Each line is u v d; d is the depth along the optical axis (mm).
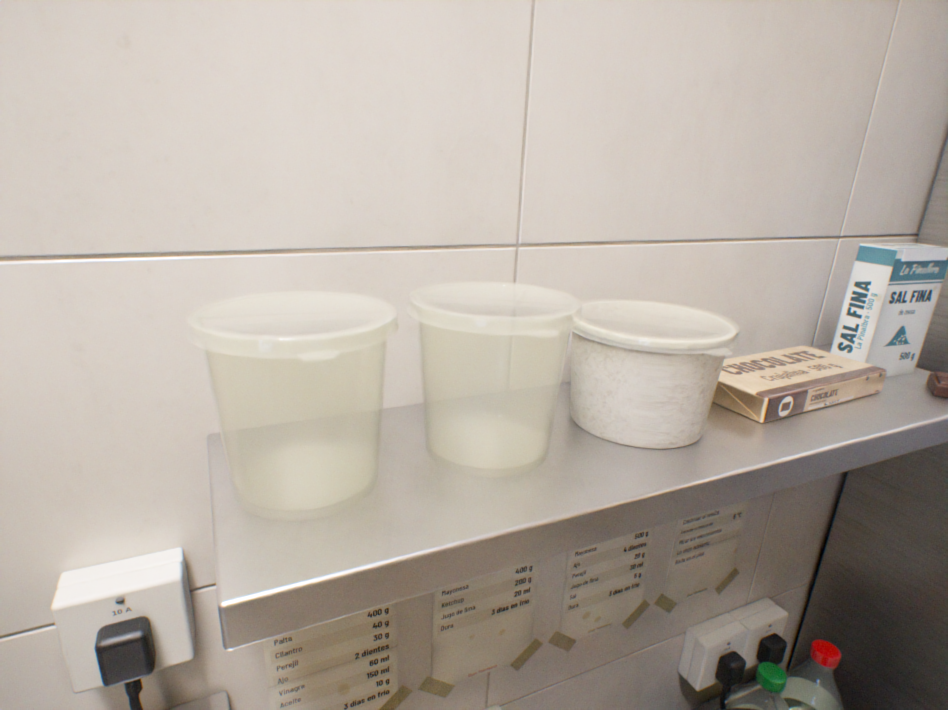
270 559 300
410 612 586
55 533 416
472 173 462
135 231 377
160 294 395
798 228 647
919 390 582
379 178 432
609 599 716
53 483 405
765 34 541
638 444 437
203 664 503
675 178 551
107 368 396
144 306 393
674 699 868
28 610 425
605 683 776
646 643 787
